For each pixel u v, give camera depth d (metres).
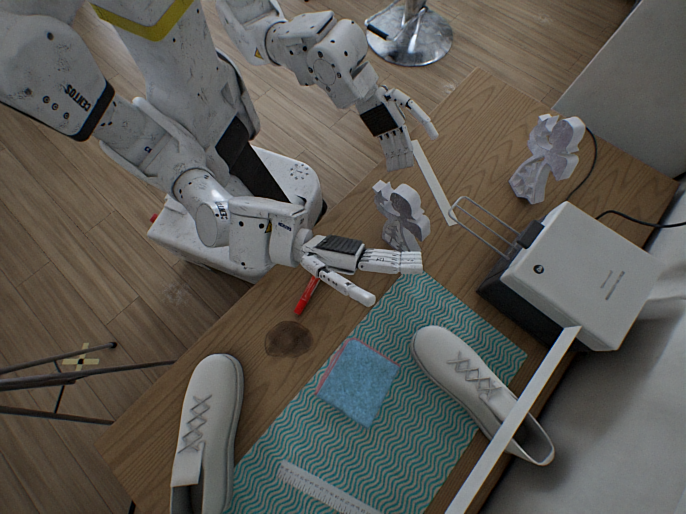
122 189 1.582
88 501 1.135
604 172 0.736
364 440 0.549
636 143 0.779
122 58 1.896
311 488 0.523
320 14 0.525
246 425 0.559
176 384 0.583
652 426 0.391
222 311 1.368
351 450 0.544
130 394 1.256
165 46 0.465
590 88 0.762
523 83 1.808
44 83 0.322
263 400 0.573
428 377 0.576
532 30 1.957
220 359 0.546
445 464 0.536
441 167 0.743
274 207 0.420
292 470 0.532
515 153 0.756
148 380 1.273
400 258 0.433
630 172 0.735
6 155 1.657
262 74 1.844
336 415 0.563
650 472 0.355
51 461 1.178
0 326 1.351
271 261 0.461
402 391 0.576
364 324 0.618
